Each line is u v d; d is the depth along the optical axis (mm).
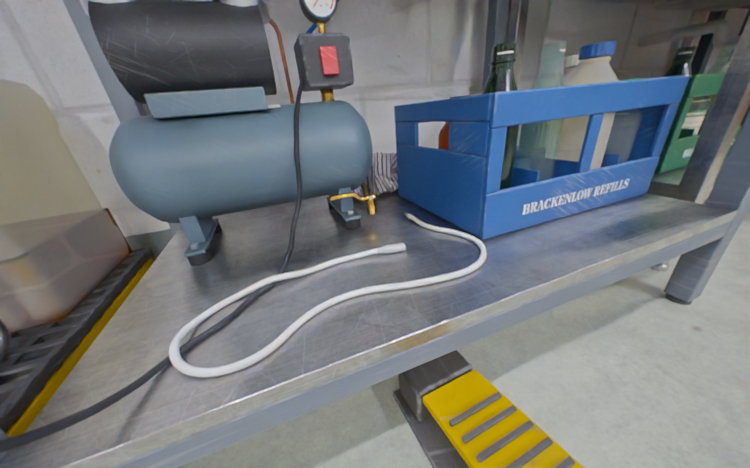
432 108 446
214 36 350
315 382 234
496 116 333
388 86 794
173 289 368
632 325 494
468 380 341
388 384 431
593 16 955
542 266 338
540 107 351
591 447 331
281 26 648
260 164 405
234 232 543
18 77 530
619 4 975
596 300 561
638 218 436
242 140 392
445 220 498
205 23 345
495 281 319
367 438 363
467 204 421
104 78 513
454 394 326
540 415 369
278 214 622
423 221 506
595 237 392
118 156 353
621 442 333
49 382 360
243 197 427
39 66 536
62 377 377
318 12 389
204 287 365
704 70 1179
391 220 525
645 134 495
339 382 245
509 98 329
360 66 744
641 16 1033
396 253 403
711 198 455
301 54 404
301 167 429
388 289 318
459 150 408
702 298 539
